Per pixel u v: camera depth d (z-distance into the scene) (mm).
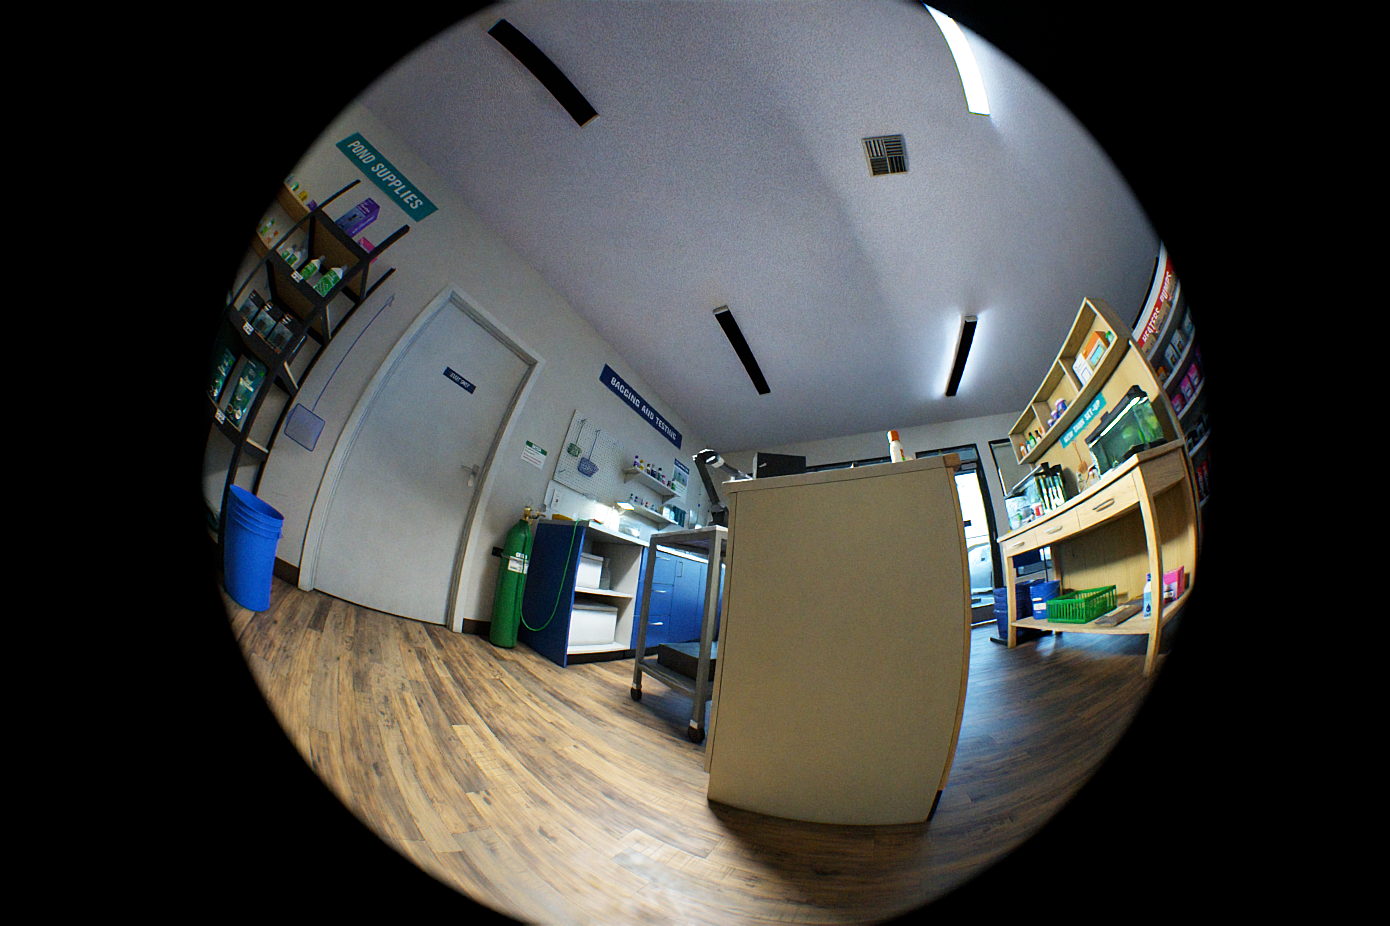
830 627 497
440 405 1278
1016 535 1160
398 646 567
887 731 322
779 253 1709
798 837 207
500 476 1589
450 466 1324
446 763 209
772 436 4064
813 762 347
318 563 463
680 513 3396
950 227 1110
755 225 1532
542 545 1673
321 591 438
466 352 1437
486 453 1572
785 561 612
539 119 731
